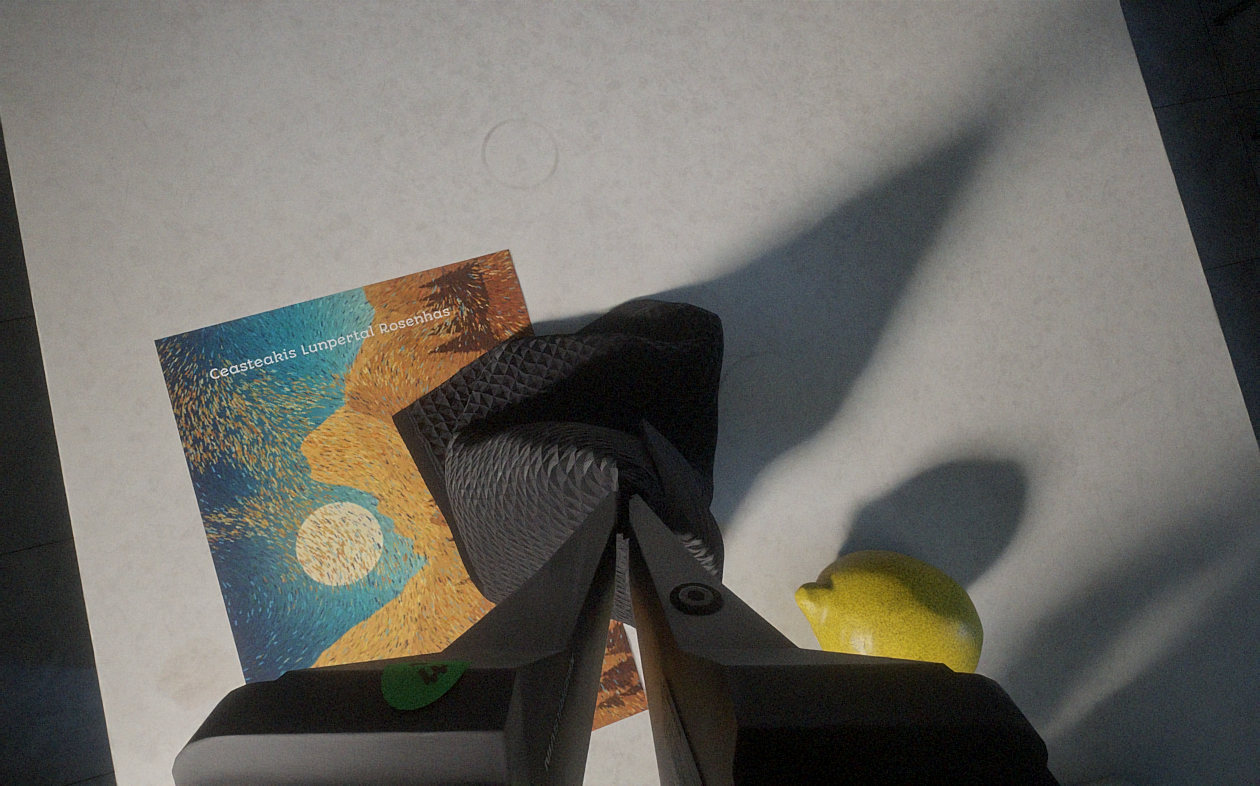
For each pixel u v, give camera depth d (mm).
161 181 301
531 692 53
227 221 304
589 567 88
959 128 363
